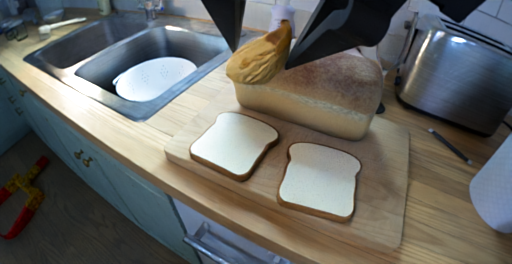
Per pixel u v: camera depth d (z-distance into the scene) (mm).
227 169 329
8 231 1030
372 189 322
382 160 360
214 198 336
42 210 1221
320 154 350
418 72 434
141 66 756
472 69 364
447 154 398
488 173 295
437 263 258
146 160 381
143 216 896
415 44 436
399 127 416
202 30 775
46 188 1338
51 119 801
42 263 992
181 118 455
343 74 317
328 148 359
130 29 913
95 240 1134
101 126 437
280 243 291
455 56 369
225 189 347
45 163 1433
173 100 496
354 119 334
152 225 914
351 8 90
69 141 861
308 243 291
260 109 413
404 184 326
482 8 421
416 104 469
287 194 302
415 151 404
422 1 500
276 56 143
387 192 317
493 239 269
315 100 342
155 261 1090
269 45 138
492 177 283
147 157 385
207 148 355
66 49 845
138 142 409
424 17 428
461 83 390
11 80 1020
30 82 576
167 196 533
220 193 342
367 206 303
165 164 376
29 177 1315
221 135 375
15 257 979
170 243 967
